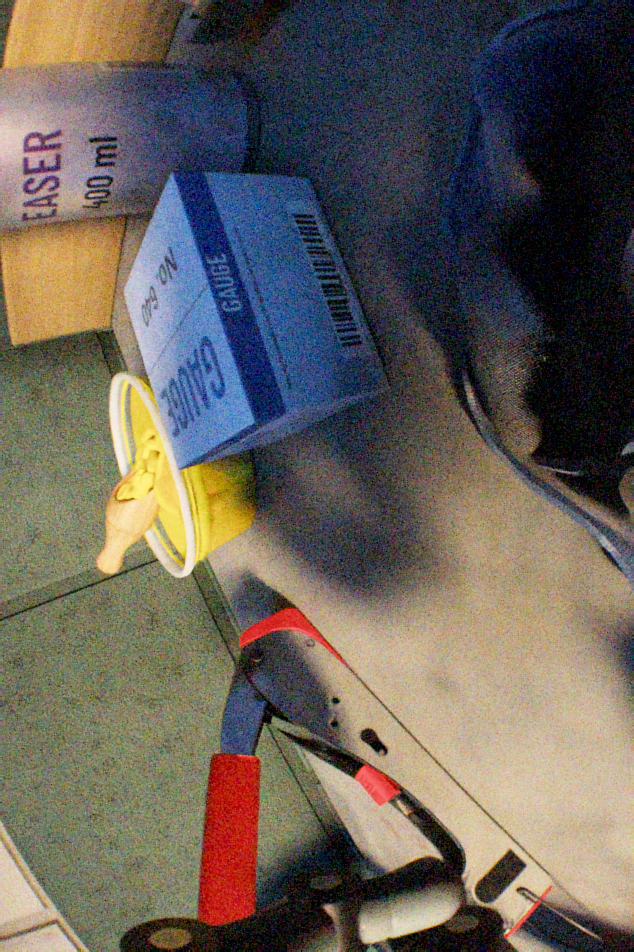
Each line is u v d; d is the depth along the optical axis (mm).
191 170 148
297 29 115
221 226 119
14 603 308
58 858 249
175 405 161
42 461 351
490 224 69
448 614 156
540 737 135
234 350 117
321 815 341
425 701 182
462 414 127
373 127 113
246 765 180
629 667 103
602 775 116
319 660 225
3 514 324
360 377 137
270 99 139
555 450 97
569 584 113
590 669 113
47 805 262
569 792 128
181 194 114
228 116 139
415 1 81
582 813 125
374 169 119
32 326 334
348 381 135
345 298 138
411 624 174
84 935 230
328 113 123
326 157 131
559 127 62
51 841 252
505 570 130
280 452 214
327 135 127
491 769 159
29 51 138
